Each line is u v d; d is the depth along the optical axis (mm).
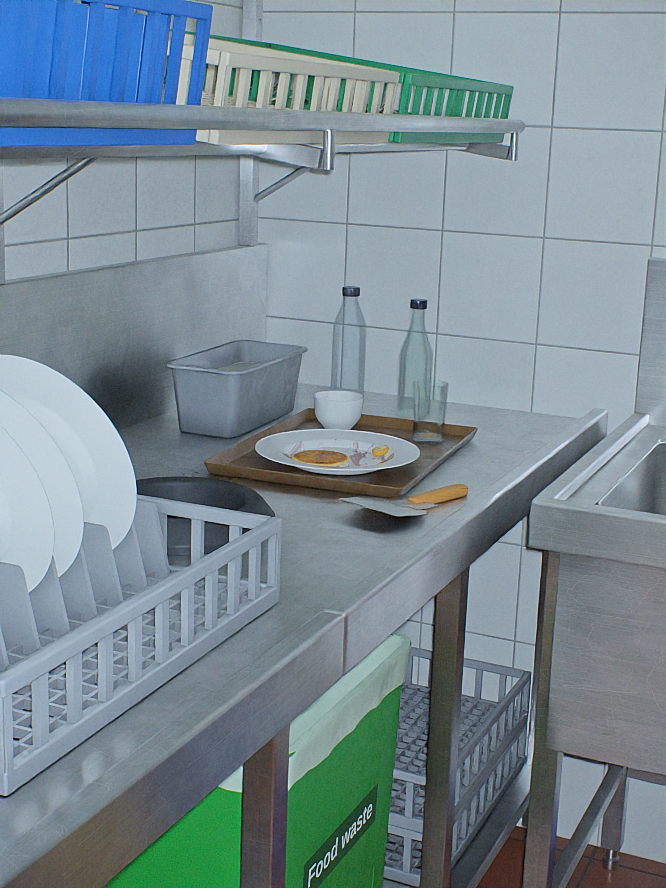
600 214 2422
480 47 2452
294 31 2598
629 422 2348
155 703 1238
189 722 1148
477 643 2697
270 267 2722
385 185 2583
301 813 1637
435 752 2021
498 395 2572
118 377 2266
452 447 2236
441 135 2102
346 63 1906
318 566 1631
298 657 1312
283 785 1448
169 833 1640
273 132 1585
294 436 2181
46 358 2074
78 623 1372
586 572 1864
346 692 1976
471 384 2591
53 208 2090
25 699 1192
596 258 2441
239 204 2628
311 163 1687
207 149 1574
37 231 2061
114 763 1122
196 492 1852
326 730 1645
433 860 2061
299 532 1761
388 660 1833
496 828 2381
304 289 2700
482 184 2502
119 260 2277
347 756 1755
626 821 2639
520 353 2537
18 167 1999
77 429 1401
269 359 2489
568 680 1908
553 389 2524
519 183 2472
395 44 2518
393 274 2613
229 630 1395
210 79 2002
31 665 1070
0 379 1414
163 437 2245
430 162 2536
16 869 921
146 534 1527
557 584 1886
